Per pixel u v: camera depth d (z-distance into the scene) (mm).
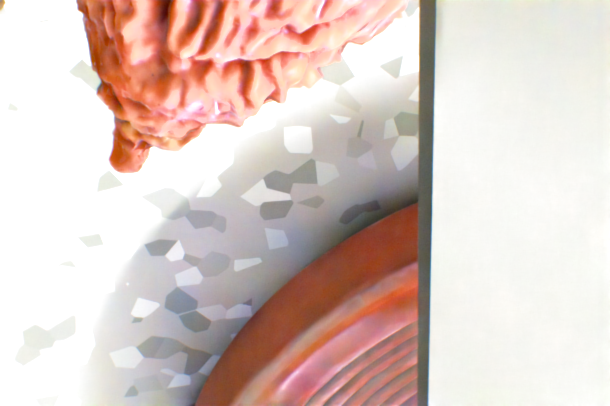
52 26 132
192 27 104
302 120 140
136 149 113
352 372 144
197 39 104
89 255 146
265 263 149
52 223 144
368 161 144
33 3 131
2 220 143
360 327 141
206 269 149
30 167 140
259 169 143
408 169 145
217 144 141
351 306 140
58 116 137
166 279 149
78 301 149
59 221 144
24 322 150
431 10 55
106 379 155
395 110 141
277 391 144
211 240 147
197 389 157
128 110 110
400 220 142
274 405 145
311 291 144
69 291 148
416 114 141
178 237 146
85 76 135
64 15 132
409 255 139
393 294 139
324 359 143
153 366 155
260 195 144
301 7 102
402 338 142
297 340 142
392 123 142
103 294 149
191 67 106
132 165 113
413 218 142
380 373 145
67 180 141
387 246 141
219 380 150
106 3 106
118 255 147
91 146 140
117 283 148
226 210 145
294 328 143
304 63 108
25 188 141
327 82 138
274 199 145
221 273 149
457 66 50
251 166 143
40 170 140
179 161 141
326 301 142
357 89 139
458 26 51
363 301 140
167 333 152
